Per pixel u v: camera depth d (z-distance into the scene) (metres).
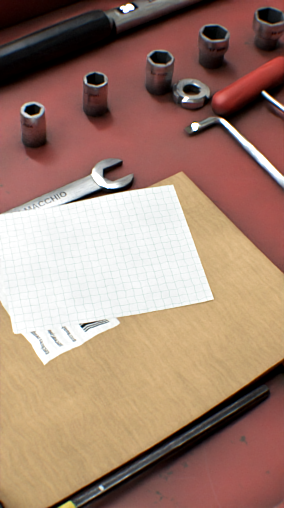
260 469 0.449
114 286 0.506
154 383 0.470
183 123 0.608
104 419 0.455
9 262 0.513
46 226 0.534
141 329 0.489
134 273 0.512
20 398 0.457
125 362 0.476
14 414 0.451
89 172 0.574
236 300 0.502
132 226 0.535
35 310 0.492
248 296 0.504
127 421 0.456
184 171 0.579
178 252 0.523
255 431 0.463
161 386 0.469
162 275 0.512
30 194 0.559
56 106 0.612
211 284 0.510
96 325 0.488
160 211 0.544
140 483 0.440
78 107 0.612
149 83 0.619
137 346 0.482
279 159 0.592
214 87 0.634
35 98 0.616
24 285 0.503
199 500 0.436
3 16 0.654
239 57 0.658
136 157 0.585
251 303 0.501
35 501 0.425
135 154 0.586
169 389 0.468
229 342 0.485
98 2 0.693
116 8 0.659
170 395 0.466
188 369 0.476
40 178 0.568
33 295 0.499
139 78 0.636
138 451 0.447
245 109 0.621
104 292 0.503
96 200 0.549
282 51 0.667
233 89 0.607
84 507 0.421
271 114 0.620
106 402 0.461
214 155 0.590
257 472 0.447
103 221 0.536
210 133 0.603
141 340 0.485
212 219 0.542
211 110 0.618
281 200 0.568
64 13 0.681
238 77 0.643
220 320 0.494
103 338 0.483
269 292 0.505
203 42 0.628
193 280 0.511
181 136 0.600
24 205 0.548
